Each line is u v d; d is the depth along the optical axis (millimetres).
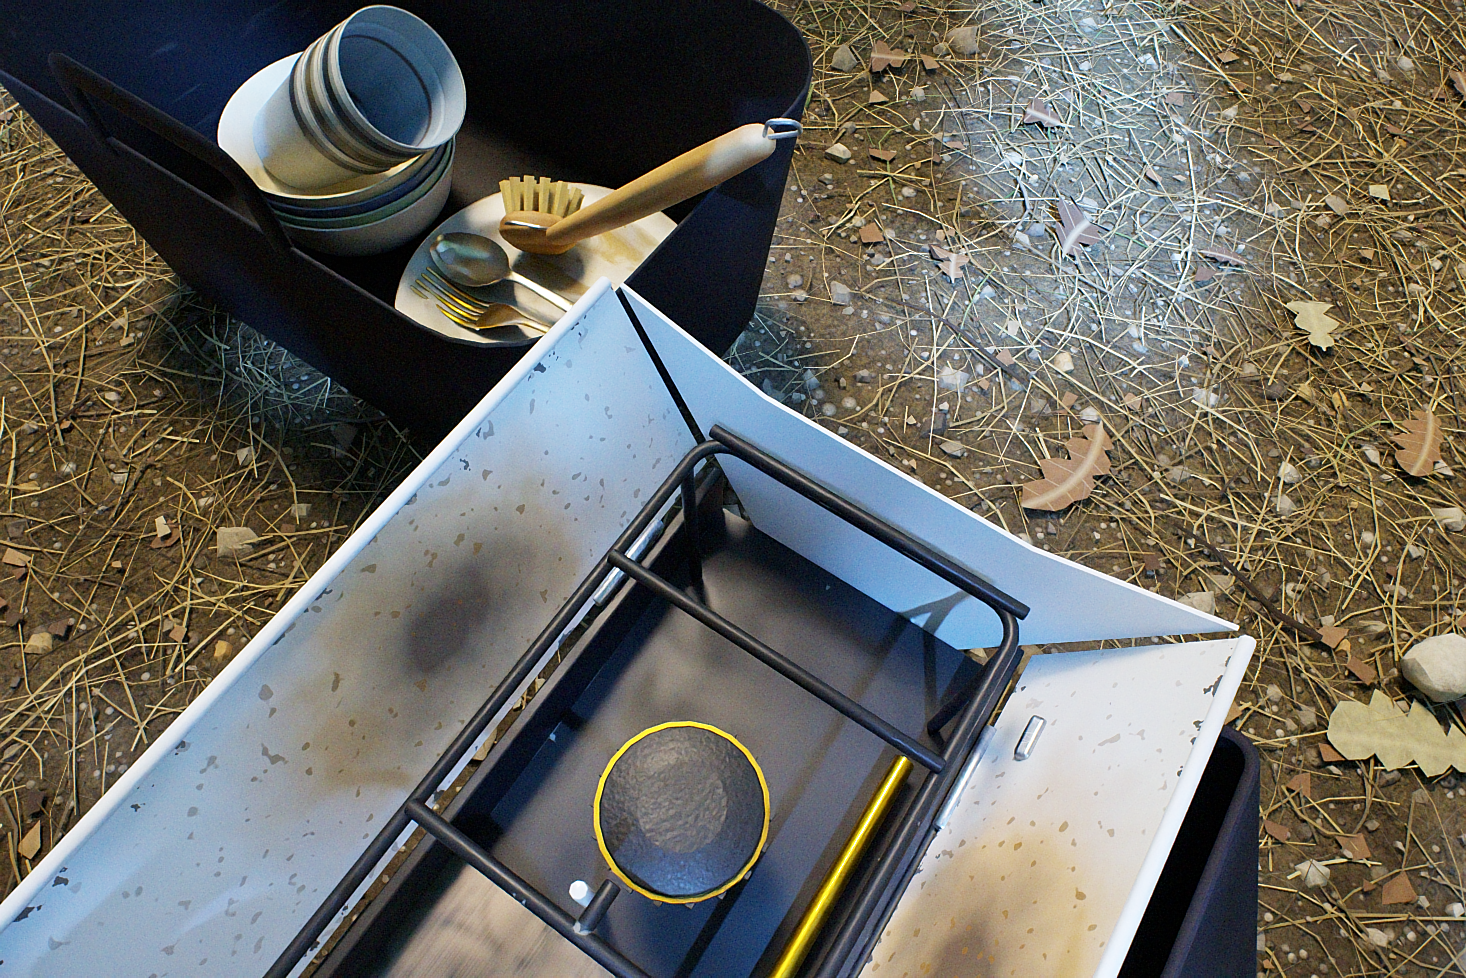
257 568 559
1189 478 609
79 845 229
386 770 295
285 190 629
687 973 324
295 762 270
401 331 422
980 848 291
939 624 377
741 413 340
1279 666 552
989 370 645
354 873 249
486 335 613
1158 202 724
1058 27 819
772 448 346
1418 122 777
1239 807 275
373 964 316
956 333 659
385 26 557
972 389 637
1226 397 638
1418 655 529
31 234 674
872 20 814
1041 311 670
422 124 594
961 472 606
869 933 303
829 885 324
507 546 311
